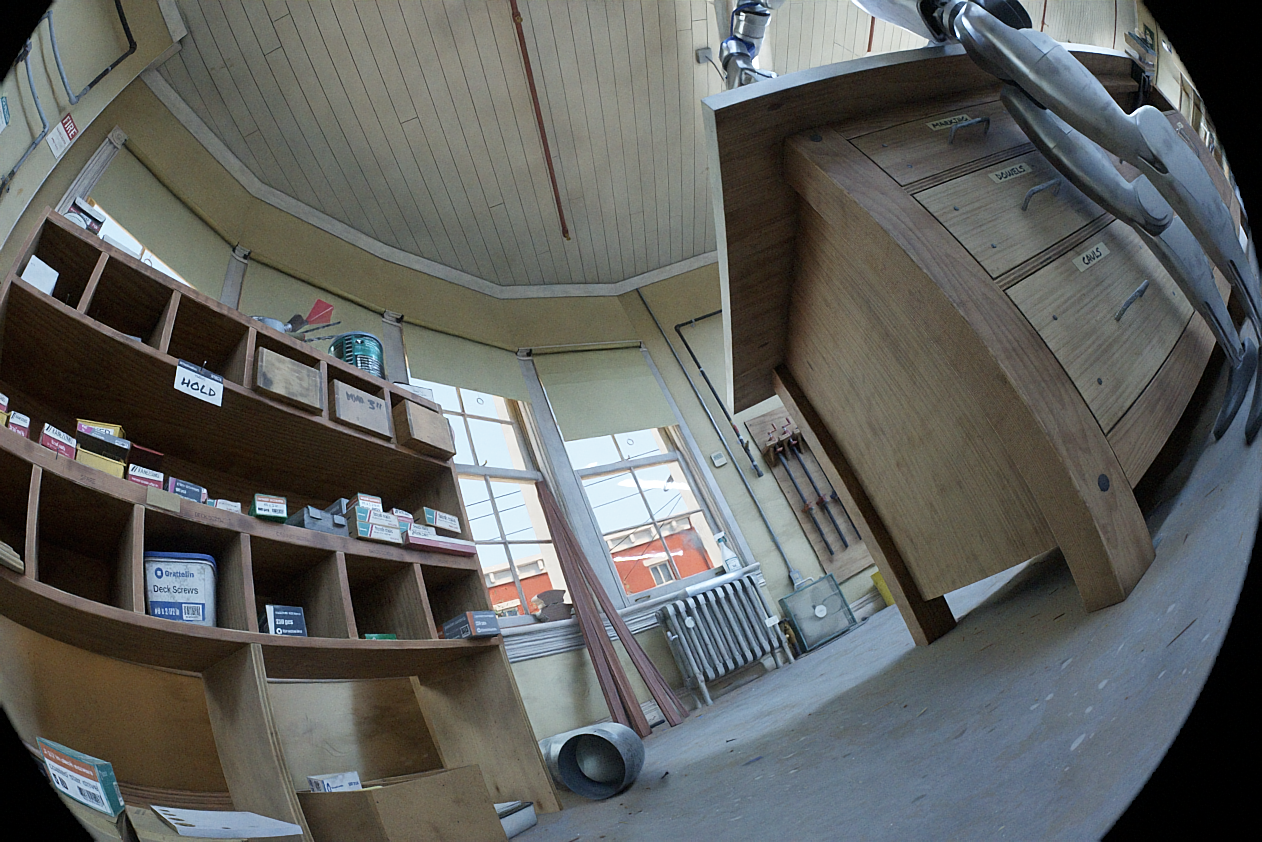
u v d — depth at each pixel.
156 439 0.831
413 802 0.545
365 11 1.979
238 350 0.948
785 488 3.315
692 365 3.935
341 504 1.037
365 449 1.140
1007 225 0.557
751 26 0.784
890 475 0.960
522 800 0.909
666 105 3.121
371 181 2.842
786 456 3.409
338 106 2.364
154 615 0.519
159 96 1.671
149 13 1.163
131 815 0.231
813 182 0.718
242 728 0.563
